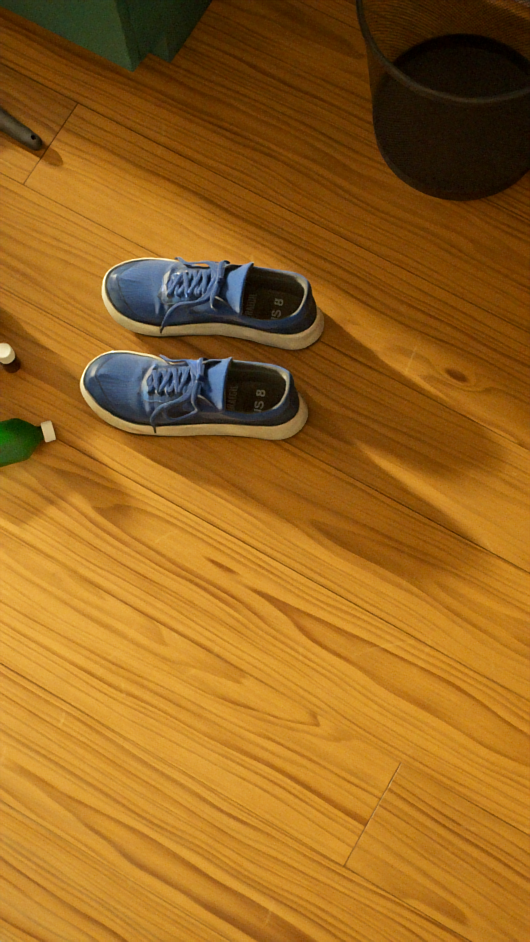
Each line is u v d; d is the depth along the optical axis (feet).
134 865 5.656
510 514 5.938
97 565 5.967
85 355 6.203
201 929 5.583
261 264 6.270
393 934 5.545
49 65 6.565
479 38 6.401
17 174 6.435
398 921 5.556
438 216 6.287
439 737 5.725
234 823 5.678
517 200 6.289
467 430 6.037
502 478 5.978
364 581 5.897
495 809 5.645
